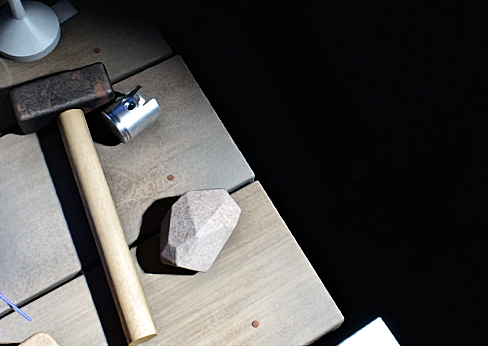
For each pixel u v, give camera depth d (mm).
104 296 783
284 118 1576
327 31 1676
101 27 917
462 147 1341
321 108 1594
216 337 776
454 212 1486
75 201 822
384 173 1545
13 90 827
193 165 853
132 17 927
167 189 838
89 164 809
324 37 1669
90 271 793
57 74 841
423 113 1612
